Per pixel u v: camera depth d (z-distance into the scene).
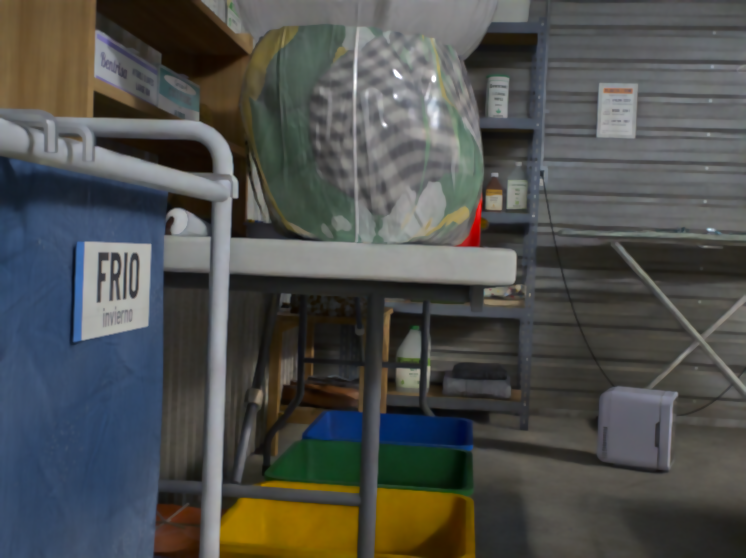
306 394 3.062
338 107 1.073
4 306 0.610
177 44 1.784
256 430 3.079
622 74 3.934
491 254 1.024
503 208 4.012
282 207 1.150
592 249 3.970
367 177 1.083
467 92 1.158
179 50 1.838
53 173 0.651
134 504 0.837
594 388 3.986
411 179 1.086
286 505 1.760
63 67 1.093
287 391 3.083
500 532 2.290
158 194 0.869
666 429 2.978
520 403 3.662
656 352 3.951
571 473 2.956
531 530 2.318
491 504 2.546
